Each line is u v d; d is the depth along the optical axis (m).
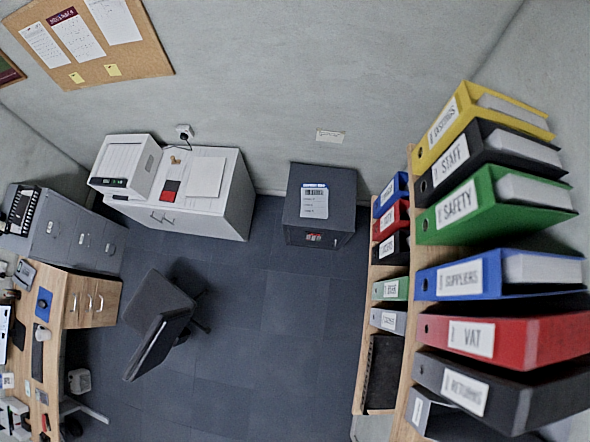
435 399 0.424
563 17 0.289
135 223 2.145
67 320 1.267
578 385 0.198
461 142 0.441
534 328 0.236
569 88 0.333
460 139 0.444
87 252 1.576
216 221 1.503
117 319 1.874
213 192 1.398
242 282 1.993
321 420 1.647
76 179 1.937
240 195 1.698
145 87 1.028
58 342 1.141
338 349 1.829
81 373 1.570
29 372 1.041
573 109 0.333
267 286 1.984
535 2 0.358
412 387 0.516
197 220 1.543
